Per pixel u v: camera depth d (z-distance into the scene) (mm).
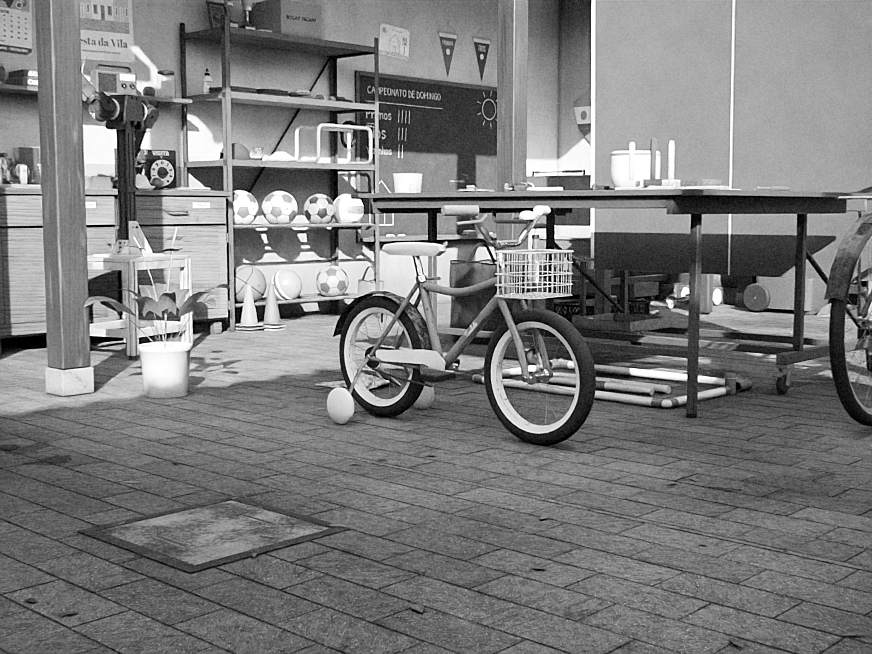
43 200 4280
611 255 5616
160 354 4224
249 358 5394
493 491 2851
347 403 3695
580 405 3281
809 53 4837
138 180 6021
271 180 7278
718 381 4495
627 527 2529
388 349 3767
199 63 6820
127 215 5505
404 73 8075
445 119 8402
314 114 7499
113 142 6440
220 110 6954
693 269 3799
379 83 7891
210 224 6449
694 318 3810
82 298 4315
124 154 5488
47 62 4184
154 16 6575
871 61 4662
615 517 2610
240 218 6640
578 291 6862
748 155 5070
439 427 3692
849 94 4736
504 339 3467
